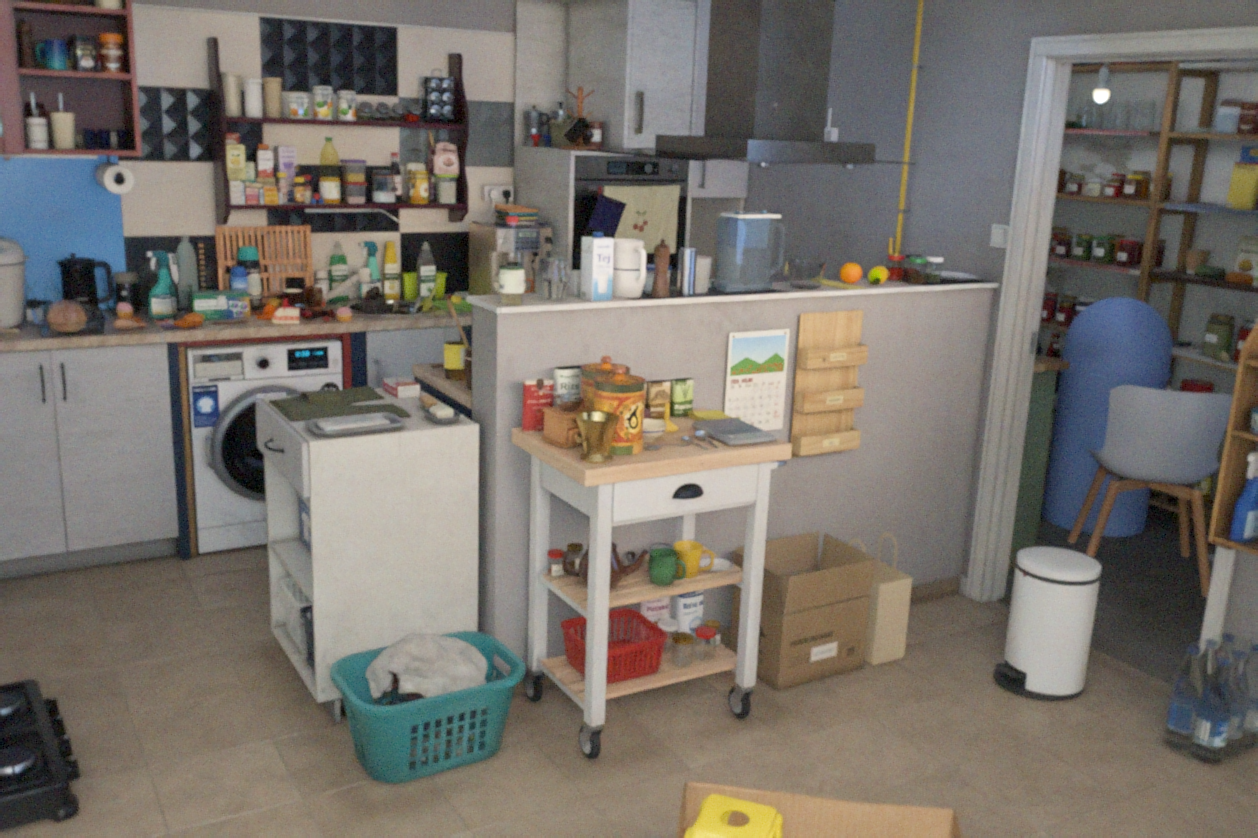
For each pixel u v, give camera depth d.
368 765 3.149
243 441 5.052
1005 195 4.221
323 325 4.661
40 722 3.195
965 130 4.356
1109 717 3.653
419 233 5.394
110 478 4.407
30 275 4.627
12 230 4.559
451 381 3.758
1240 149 5.321
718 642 3.626
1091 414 5.222
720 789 2.640
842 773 3.277
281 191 4.884
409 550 3.424
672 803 3.101
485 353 3.420
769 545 3.940
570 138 5.267
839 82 4.935
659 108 5.201
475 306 3.453
